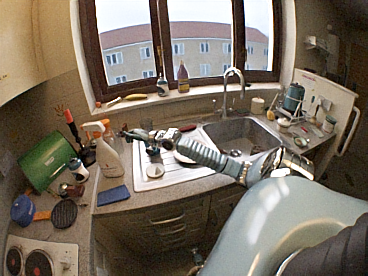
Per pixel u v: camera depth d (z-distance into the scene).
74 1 0.468
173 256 0.996
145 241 0.737
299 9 0.676
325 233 0.076
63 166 0.657
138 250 0.819
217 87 1.064
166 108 0.963
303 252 0.072
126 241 0.692
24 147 0.631
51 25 0.455
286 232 0.092
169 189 0.563
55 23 0.460
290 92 0.870
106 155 0.559
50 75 0.623
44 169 0.556
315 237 0.080
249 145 1.010
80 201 0.512
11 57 0.281
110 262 0.458
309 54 0.966
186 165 0.671
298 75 1.009
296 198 0.117
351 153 1.564
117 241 0.631
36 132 0.757
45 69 0.589
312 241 0.081
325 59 0.945
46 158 0.581
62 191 0.507
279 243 0.087
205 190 0.546
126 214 0.507
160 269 0.899
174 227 0.696
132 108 0.889
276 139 0.782
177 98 0.931
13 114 0.533
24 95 0.595
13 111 0.532
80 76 0.701
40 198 0.497
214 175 0.603
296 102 0.857
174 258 0.981
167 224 0.673
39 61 0.510
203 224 0.767
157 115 0.974
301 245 0.084
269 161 0.251
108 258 0.463
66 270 0.257
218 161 0.517
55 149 0.635
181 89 0.960
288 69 1.085
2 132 0.428
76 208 0.465
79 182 0.590
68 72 0.655
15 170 0.507
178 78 0.921
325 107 0.798
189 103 0.985
